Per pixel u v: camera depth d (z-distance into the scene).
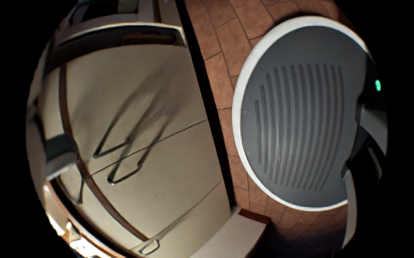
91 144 0.216
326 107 0.123
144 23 0.292
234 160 0.692
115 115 0.277
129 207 0.280
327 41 0.065
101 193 0.216
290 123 0.188
